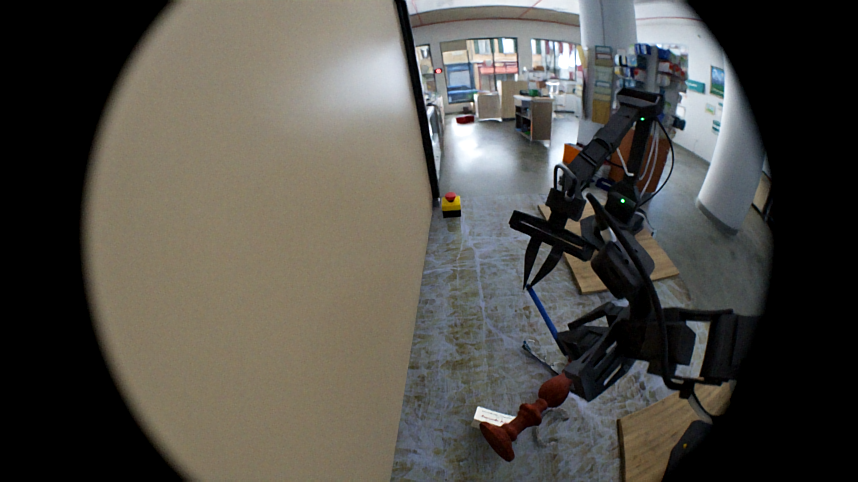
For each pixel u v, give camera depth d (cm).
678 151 307.4
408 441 25.7
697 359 17.0
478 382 32.9
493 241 62.5
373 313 25.7
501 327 41.0
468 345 39.3
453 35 606.2
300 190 14.4
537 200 76.0
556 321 38.8
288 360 11.2
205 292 6.6
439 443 25.0
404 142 45.7
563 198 21.8
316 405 12.4
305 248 14.8
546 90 319.0
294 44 11.2
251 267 9.8
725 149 73.4
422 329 44.0
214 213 7.5
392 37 37.0
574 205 21.1
